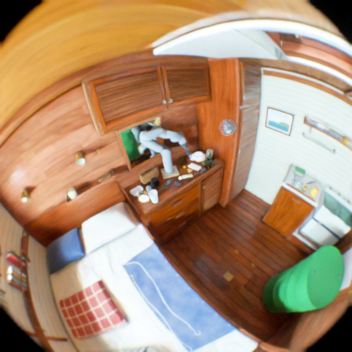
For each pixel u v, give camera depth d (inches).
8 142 18.78
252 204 81.68
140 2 3.84
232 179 69.22
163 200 49.69
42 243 38.30
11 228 21.58
